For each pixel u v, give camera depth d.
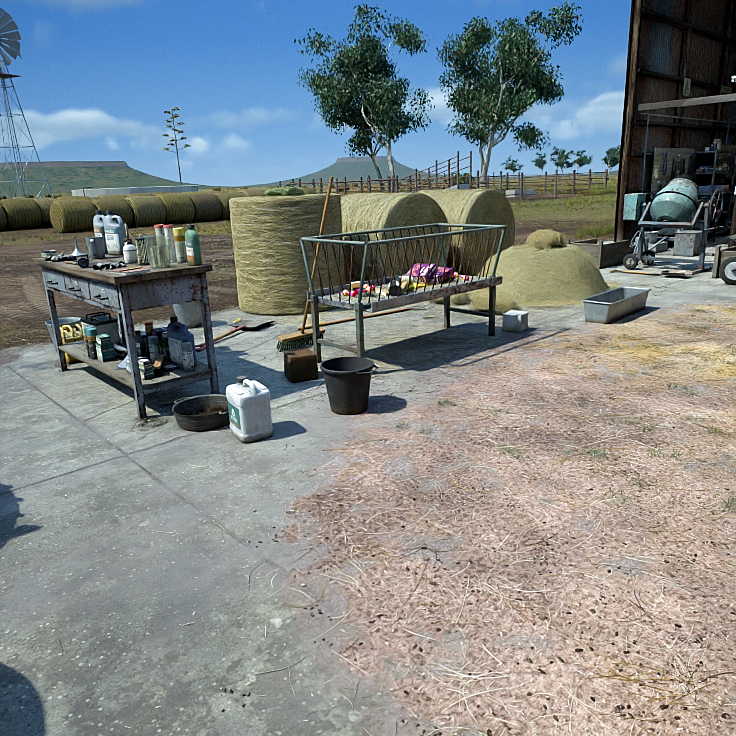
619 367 4.296
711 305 6.158
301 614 1.949
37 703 1.642
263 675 1.711
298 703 1.614
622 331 5.267
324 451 3.130
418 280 4.506
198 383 4.296
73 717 1.594
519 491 2.658
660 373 4.136
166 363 4.055
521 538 2.310
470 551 2.241
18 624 1.948
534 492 2.644
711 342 4.833
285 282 6.314
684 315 5.758
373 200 7.324
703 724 1.502
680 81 10.840
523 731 1.505
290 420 3.559
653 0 9.857
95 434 3.459
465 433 3.283
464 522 2.433
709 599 1.942
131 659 1.786
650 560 2.150
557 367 4.349
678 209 7.983
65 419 3.705
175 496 2.727
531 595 1.993
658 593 1.980
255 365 4.676
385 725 1.538
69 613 1.991
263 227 6.167
